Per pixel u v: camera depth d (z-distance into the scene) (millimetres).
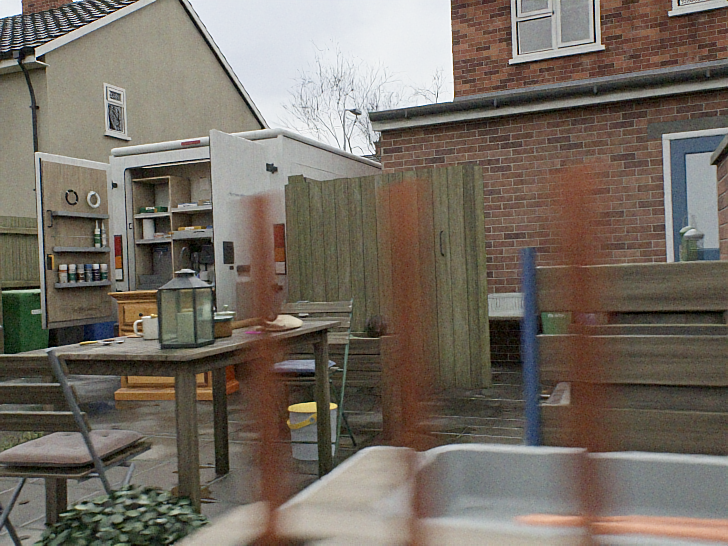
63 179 6221
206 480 3291
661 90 6126
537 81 9876
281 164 6202
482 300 5003
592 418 154
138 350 2326
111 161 6934
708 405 852
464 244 5076
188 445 2216
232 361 2489
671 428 854
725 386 835
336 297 5583
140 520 1139
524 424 4153
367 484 413
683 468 339
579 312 154
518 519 342
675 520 316
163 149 6718
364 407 4832
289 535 200
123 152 6883
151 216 6868
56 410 2442
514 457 366
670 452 853
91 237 6498
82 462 1882
